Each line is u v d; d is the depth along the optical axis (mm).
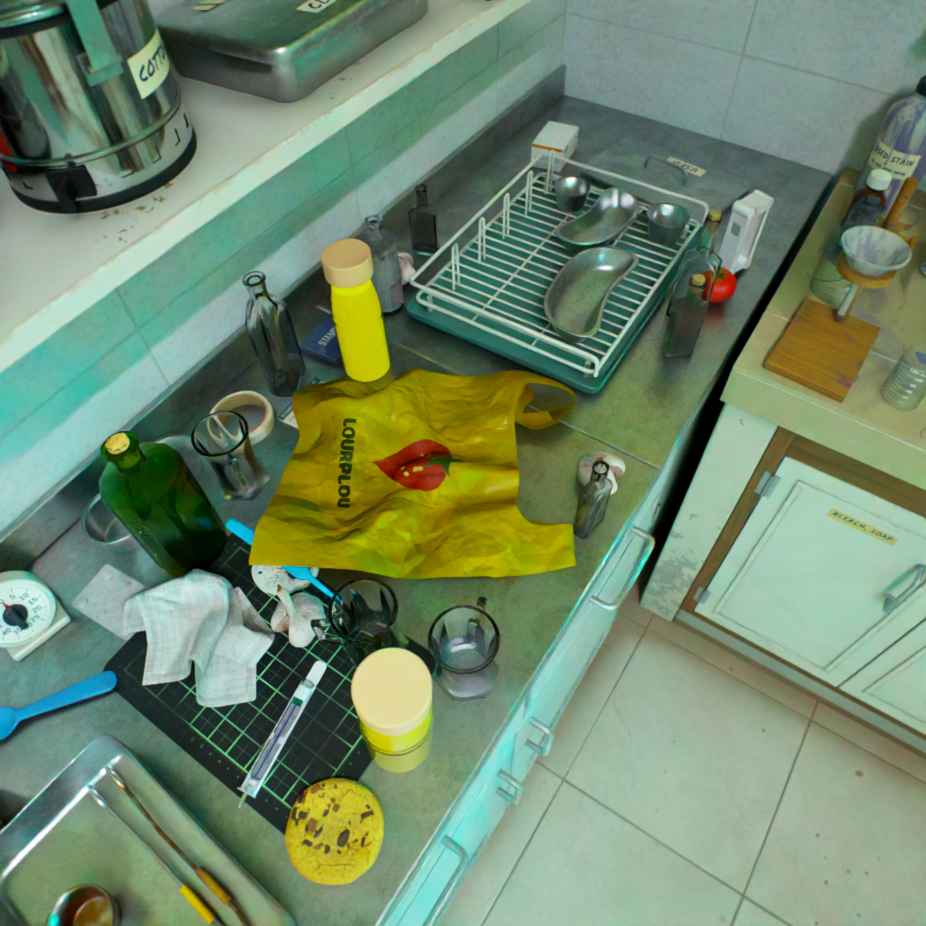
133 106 481
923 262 1043
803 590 1260
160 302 817
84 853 616
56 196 474
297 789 645
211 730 679
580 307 982
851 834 1349
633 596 1676
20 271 474
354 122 961
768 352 940
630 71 1322
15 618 691
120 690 705
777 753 1449
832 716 1489
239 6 611
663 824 1376
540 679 797
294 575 751
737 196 1171
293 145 573
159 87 498
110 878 603
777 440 1044
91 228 502
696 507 1272
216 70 609
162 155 519
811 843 1343
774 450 1062
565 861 1343
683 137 1315
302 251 991
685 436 1214
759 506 1171
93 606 765
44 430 757
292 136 570
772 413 949
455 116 1162
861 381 905
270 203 896
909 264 1046
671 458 955
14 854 609
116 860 612
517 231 1098
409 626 743
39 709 687
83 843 621
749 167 1248
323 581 777
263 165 556
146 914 586
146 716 689
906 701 1314
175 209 512
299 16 591
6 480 742
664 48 1255
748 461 1111
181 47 609
